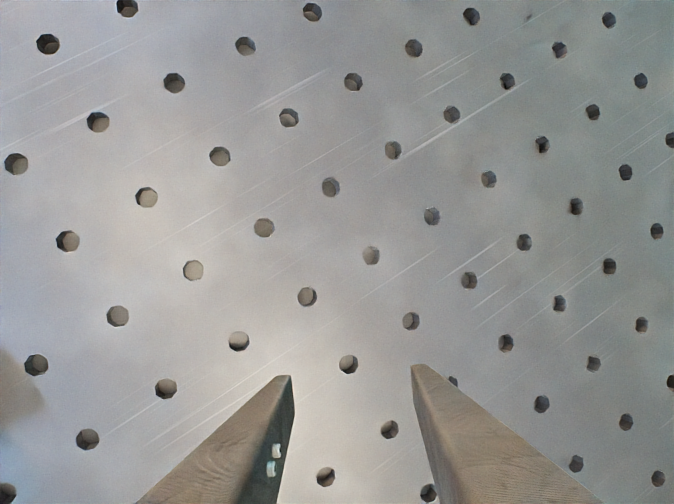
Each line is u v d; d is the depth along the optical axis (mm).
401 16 343
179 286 306
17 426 285
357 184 333
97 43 300
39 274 289
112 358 297
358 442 328
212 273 311
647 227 383
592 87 375
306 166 326
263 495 87
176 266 306
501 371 352
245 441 90
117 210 300
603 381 370
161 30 308
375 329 333
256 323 316
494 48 358
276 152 322
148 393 300
